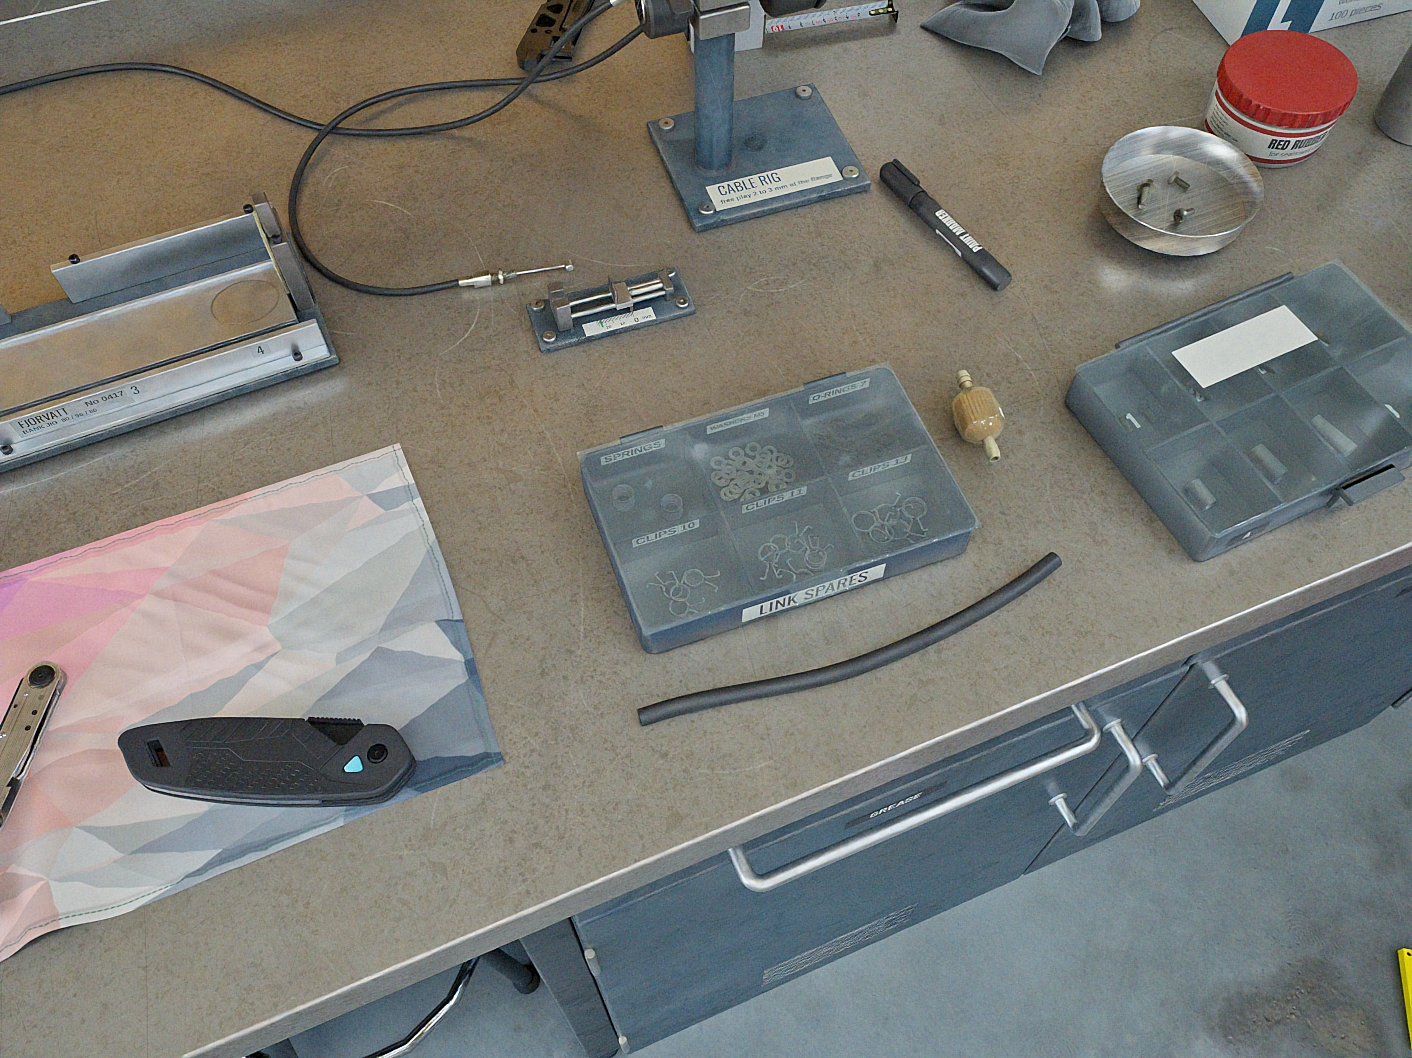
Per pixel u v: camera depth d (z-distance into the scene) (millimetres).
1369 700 1372
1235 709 966
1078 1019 1433
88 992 601
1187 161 892
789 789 653
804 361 812
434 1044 1421
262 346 781
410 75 969
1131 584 720
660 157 915
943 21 985
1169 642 700
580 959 979
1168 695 970
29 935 603
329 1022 1435
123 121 940
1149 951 1474
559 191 899
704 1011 1288
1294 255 860
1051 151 919
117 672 691
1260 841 1545
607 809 648
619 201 893
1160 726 1041
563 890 625
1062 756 807
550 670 691
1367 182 898
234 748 645
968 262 851
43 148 924
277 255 776
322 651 697
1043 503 750
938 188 898
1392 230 872
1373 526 740
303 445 776
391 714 676
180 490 758
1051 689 684
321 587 720
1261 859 1533
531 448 774
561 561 730
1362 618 1009
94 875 627
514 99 900
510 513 748
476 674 689
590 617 709
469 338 823
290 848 638
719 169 894
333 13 1010
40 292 846
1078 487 757
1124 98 950
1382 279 847
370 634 703
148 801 651
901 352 815
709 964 1095
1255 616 721
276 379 795
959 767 878
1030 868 1394
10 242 872
